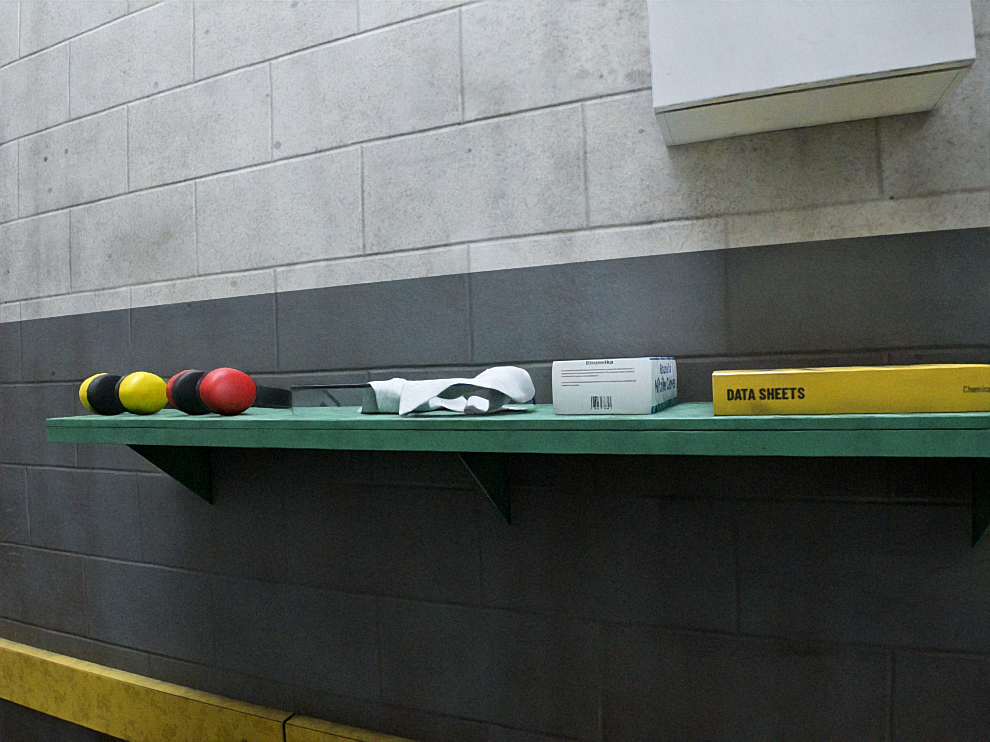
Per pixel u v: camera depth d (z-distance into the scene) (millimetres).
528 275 1007
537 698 1015
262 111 1201
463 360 1052
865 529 836
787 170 864
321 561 1168
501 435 739
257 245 1209
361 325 1125
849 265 838
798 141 857
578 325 979
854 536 841
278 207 1189
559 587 998
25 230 1482
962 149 784
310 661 1183
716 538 909
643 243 940
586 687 984
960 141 784
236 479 1240
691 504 921
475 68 1034
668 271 927
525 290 1010
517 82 1008
